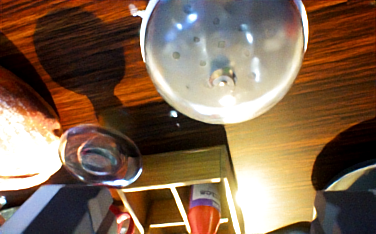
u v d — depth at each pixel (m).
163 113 0.420
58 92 0.413
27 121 0.372
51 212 0.056
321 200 0.057
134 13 0.340
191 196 0.422
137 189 0.415
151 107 0.415
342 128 0.409
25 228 0.053
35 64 0.390
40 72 0.397
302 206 0.511
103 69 0.386
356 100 0.382
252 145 0.440
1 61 0.392
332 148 0.431
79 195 0.061
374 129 0.406
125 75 0.389
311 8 0.321
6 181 0.395
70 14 0.347
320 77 0.367
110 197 0.068
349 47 0.343
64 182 0.526
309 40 0.342
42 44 0.373
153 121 0.429
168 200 0.514
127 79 0.392
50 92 0.415
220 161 0.415
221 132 0.431
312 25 0.331
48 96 0.419
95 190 0.062
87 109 0.427
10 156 0.375
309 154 0.441
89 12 0.344
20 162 0.389
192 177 0.401
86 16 0.347
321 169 0.457
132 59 0.374
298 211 0.519
